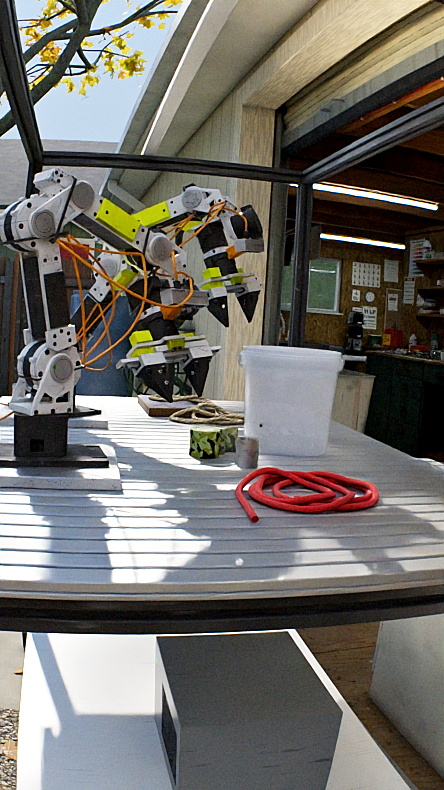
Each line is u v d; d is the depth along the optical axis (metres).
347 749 1.219
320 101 2.262
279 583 0.648
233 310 2.677
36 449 0.997
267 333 2.743
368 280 8.225
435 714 1.462
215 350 1.167
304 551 0.743
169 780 1.091
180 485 0.995
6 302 7.322
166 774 1.111
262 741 1.005
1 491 0.882
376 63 1.801
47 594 0.596
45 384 0.976
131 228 1.051
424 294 5.716
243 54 2.326
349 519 0.867
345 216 5.698
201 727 0.976
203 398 1.757
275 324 2.782
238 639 1.302
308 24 1.798
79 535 0.736
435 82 2.151
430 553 0.738
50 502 0.854
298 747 1.023
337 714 1.027
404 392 5.028
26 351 1.002
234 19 1.970
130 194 5.770
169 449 1.254
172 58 2.456
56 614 0.621
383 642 1.780
